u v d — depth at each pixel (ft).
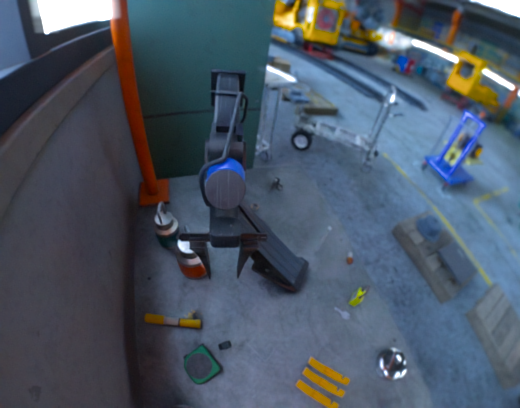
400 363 1.433
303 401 1.325
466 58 19.800
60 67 0.911
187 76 2.489
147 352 1.455
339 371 1.489
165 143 3.101
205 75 2.548
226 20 2.098
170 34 2.047
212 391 1.333
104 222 1.671
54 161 0.980
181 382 1.346
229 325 1.700
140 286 1.817
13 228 0.619
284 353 1.580
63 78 0.980
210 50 2.326
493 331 3.476
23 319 0.564
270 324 1.738
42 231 0.823
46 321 0.702
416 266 5.271
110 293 1.518
